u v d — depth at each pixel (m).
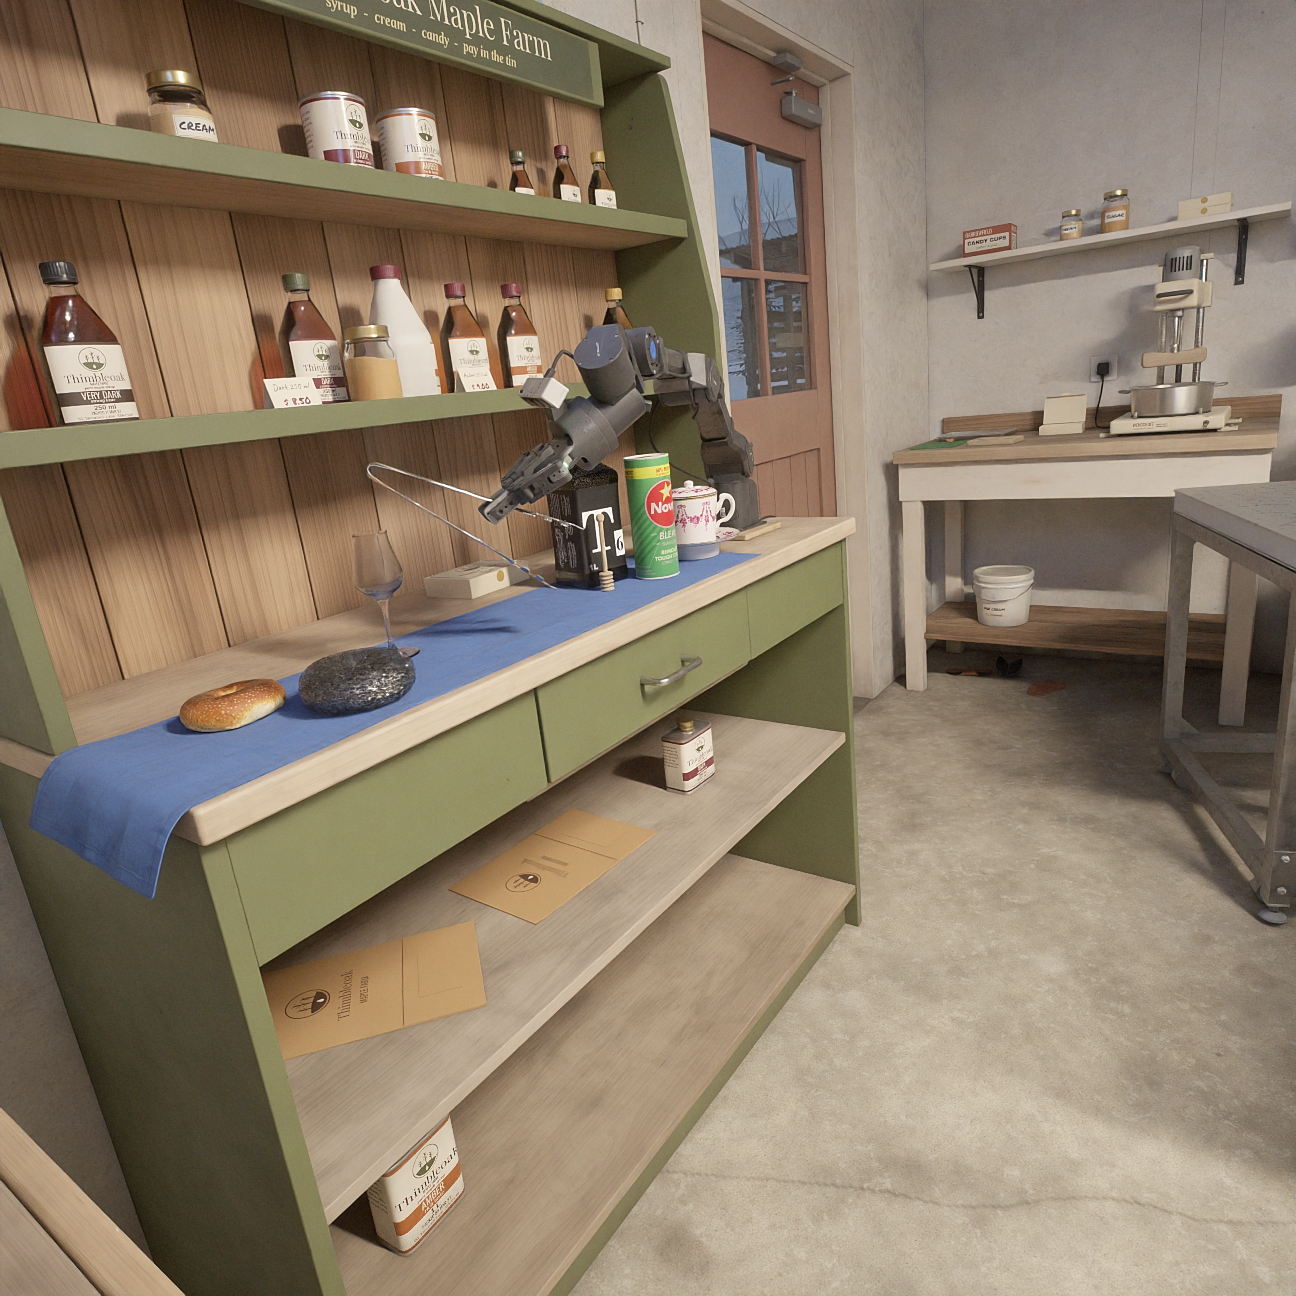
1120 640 2.867
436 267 1.403
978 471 2.874
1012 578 3.067
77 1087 1.075
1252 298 2.770
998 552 3.447
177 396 1.091
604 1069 1.435
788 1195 1.295
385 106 1.303
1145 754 2.543
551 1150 1.291
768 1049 1.581
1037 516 3.325
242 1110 0.798
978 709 2.997
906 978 1.725
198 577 1.131
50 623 0.997
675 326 1.735
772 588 1.449
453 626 1.139
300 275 1.107
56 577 0.998
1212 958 1.688
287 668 1.032
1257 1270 1.122
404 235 1.349
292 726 0.823
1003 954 1.763
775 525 1.606
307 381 1.042
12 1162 0.349
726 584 1.281
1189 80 2.706
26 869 0.978
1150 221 2.864
